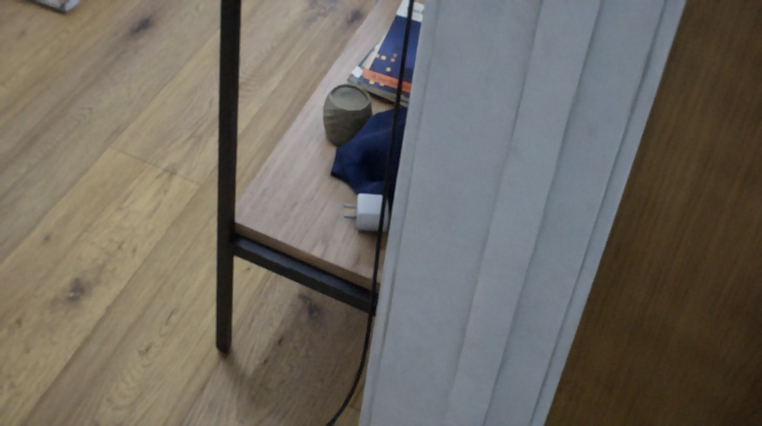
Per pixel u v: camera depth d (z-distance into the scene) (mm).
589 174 528
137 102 1735
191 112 1737
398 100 977
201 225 1524
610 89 496
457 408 654
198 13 1990
